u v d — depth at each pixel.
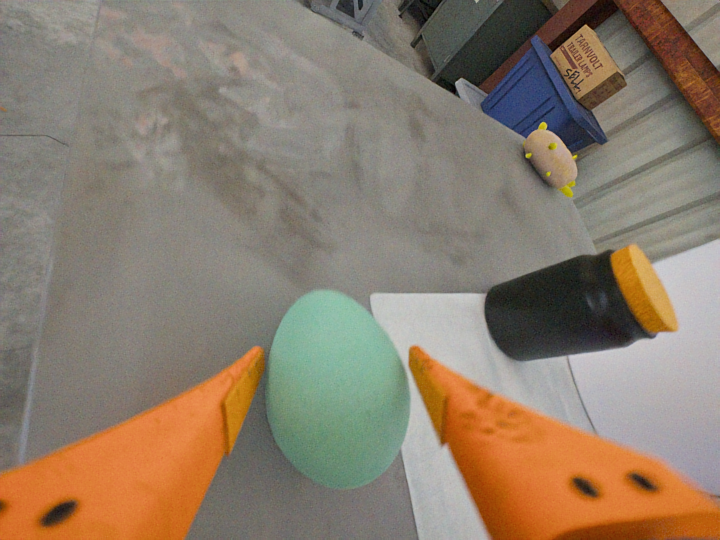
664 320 0.169
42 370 0.099
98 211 0.126
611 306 0.183
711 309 0.227
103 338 0.112
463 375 0.213
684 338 0.235
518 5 1.954
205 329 0.132
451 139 0.352
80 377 0.104
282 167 0.192
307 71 0.245
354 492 0.142
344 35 0.302
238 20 0.221
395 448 0.105
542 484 0.052
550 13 2.038
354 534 0.135
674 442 0.239
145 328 0.120
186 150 0.159
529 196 0.429
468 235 0.291
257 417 0.131
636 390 0.255
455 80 2.435
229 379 0.091
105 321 0.114
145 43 0.169
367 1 1.755
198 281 0.138
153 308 0.124
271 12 0.248
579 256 0.212
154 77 0.164
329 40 0.282
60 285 0.110
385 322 0.191
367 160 0.245
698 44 1.512
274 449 0.130
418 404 0.181
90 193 0.127
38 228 0.750
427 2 2.762
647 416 0.250
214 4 0.213
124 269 0.123
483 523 0.062
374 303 0.191
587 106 1.561
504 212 0.359
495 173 0.389
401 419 0.106
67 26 0.981
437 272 0.241
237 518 0.114
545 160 0.461
